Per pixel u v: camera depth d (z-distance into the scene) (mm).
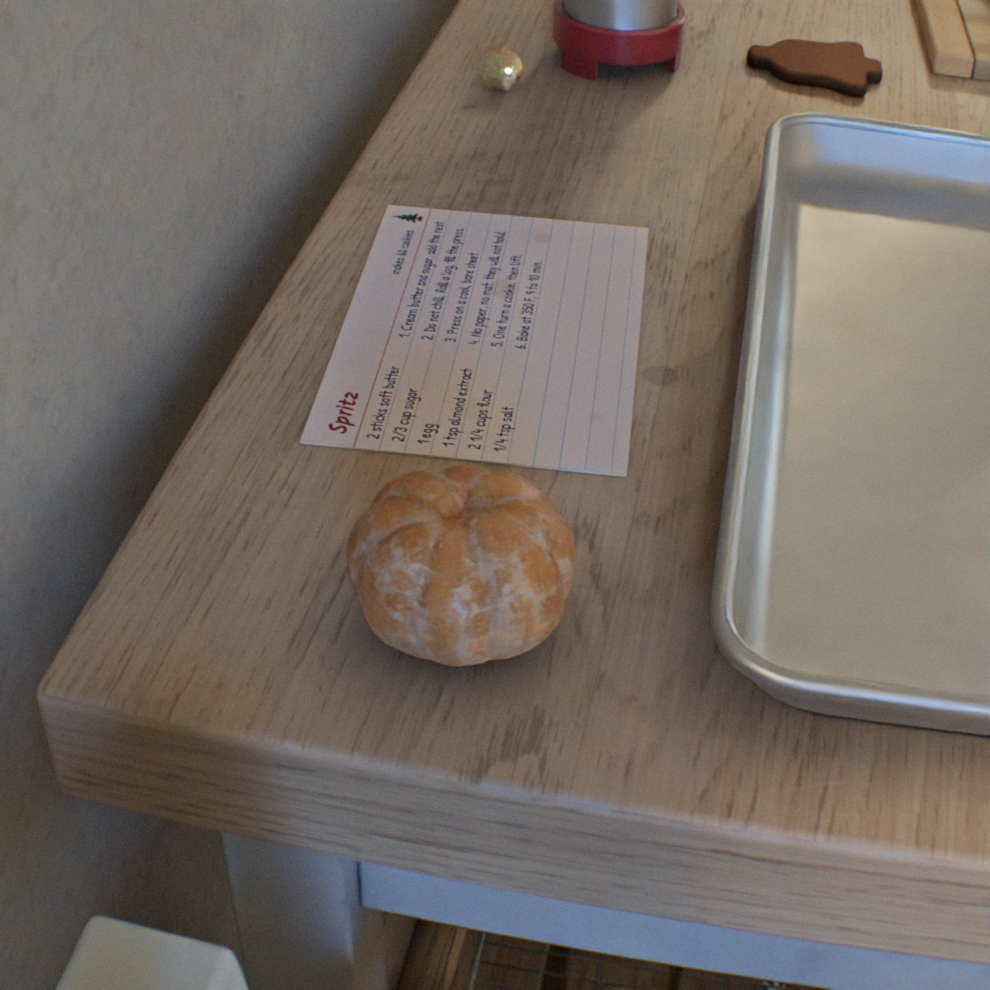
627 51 698
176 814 411
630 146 657
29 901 504
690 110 688
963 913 370
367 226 594
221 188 603
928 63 746
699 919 391
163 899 649
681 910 390
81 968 283
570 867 388
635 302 556
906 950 383
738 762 385
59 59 445
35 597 484
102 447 523
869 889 371
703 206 617
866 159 638
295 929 527
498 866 394
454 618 382
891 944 383
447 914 524
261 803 400
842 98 707
